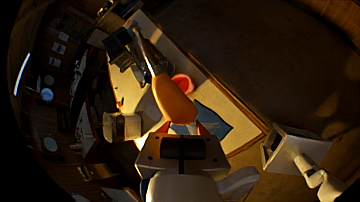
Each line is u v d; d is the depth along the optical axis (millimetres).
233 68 1332
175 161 101
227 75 1332
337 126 632
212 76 548
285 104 1004
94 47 2213
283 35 1223
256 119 421
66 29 1342
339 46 866
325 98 826
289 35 1193
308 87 953
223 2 1732
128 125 553
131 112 710
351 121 534
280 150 479
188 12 1935
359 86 601
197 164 100
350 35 682
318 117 798
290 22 1229
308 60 1028
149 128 618
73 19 1428
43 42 959
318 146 375
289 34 1196
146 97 697
